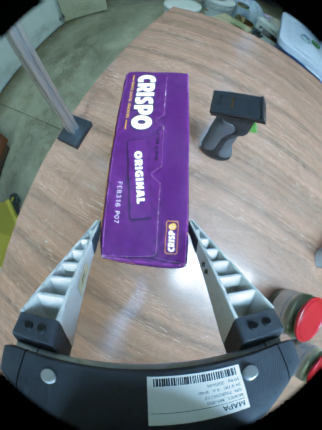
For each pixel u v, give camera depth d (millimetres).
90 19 1575
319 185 366
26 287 335
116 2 1659
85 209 364
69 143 379
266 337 61
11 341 305
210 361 58
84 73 1359
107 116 402
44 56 1463
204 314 325
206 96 409
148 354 311
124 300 332
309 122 401
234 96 245
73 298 86
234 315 71
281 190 365
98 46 1432
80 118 390
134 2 1636
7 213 953
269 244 346
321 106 416
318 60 537
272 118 399
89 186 373
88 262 119
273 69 437
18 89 1384
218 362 51
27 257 347
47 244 352
